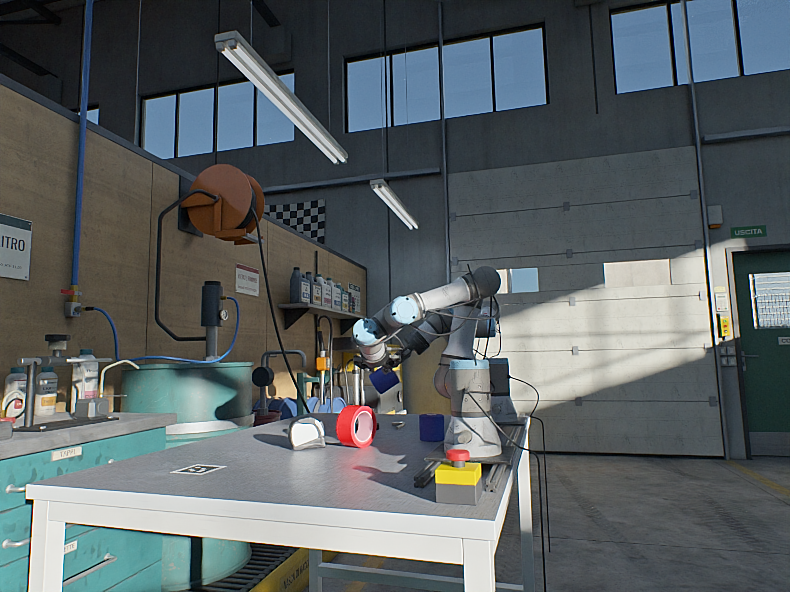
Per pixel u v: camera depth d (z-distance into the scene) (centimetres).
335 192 645.4
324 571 208.4
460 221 590.9
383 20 653.2
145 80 747.6
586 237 551.5
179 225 284.4
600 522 320.8
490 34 620.9
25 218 197.4
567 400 539.4
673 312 520.8
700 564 255.0
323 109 662.8
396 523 77.6
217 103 708.4
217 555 204.1
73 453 144.2
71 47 794.4
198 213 285.9
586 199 555.7
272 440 149.1
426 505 81.5
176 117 735.1
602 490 394.7
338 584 240.8
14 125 194.9
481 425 108.4
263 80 262.1
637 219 539.6
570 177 562.8
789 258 517.6
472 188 591.3
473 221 586.8
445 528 75.3
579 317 544.5
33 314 198.6
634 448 517.1
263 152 680.2
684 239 525.3
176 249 282.6
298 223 653.2
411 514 77.2
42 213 204.5
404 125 629.8
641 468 466.0
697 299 516.2
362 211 632.6
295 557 228.9
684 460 496.2
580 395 536.1
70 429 145.2
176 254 282.4
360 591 233.1
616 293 537.3
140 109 754.5
